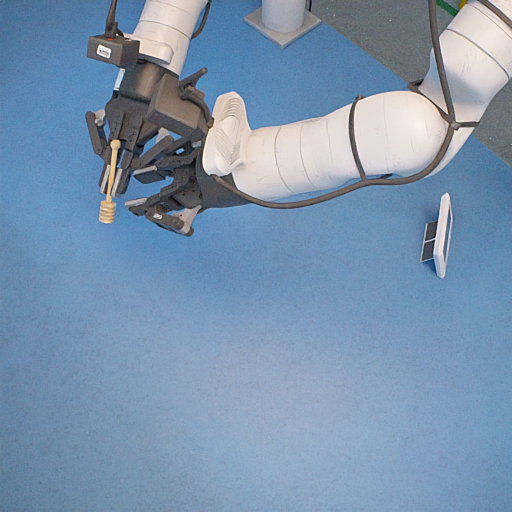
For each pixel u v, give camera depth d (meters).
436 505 0.712
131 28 1.068
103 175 0.637
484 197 0.910
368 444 0.749
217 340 0.811
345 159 0.433
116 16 1.083
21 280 0.847
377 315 0.826
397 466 0.736
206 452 0.745
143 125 0.621
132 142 0.618
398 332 0.815
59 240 0.875
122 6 1.096
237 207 0.899
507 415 0.762
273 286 0.845
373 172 0.421
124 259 0.862
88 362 0.795
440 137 0.396
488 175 0.928
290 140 0.465
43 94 1.000
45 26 1.077
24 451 0.740
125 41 0.507
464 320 0.822
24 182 0.920
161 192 0.563
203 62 1.027
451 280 0.849
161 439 0.752
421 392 0.778
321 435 0.755
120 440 0.750
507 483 0.721
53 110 0.983
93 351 0.802
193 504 0.716
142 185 0.916
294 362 0.797
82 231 0.882
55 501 0.713
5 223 0.888
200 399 0.775
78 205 0.901
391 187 0.916
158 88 0.439
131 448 0.746
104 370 0.791
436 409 0.768
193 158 0.554
